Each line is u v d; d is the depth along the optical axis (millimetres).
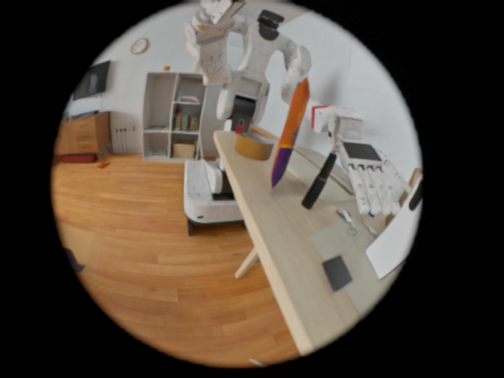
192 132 1538
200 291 551
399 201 171
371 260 101
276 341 312
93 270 329
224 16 99
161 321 319
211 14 98
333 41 422
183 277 595
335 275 87
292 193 228
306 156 515
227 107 532
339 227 166
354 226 175
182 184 1340
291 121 151
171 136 1541
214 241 878
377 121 379
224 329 376
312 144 898
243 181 225
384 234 95
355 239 145
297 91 130
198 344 264
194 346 247
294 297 77
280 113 1277
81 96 663
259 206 178
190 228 766
